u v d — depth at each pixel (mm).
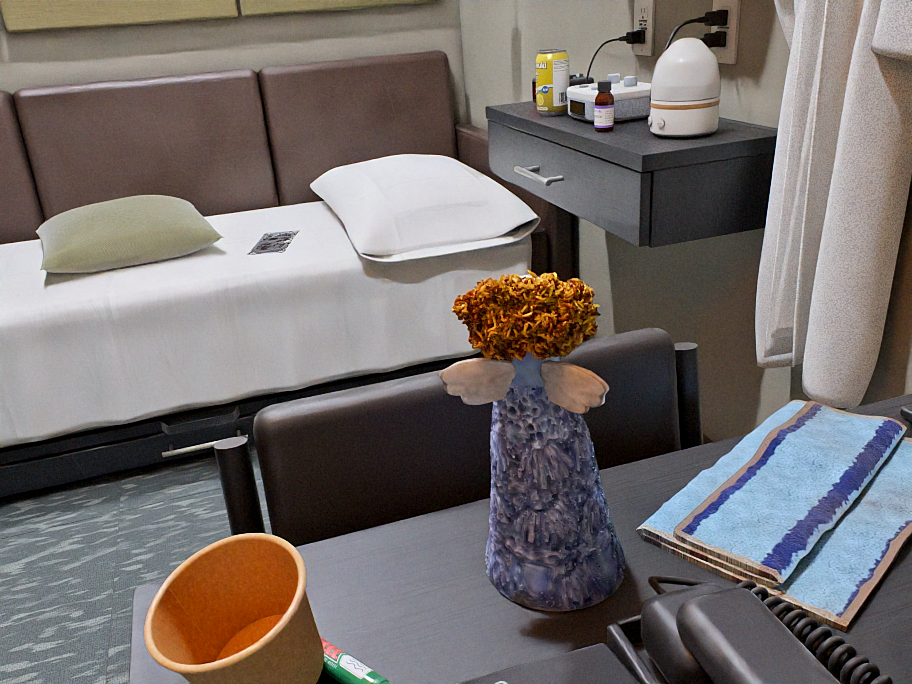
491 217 2092
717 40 1437
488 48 2520
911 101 1069
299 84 2522
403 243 2025
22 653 1508
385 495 560
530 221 2111
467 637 424
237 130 2501
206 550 399
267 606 420
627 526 499
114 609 1597
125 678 1433
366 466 551
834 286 1149
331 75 2543
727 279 1575
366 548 497
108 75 2444
